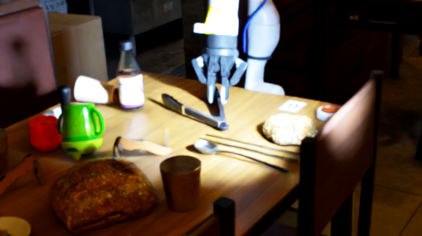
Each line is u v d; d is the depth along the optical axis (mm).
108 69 4230
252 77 1897
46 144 1335
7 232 1049
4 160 1256
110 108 1564
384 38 3735
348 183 1210
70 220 1027
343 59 3247
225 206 832
